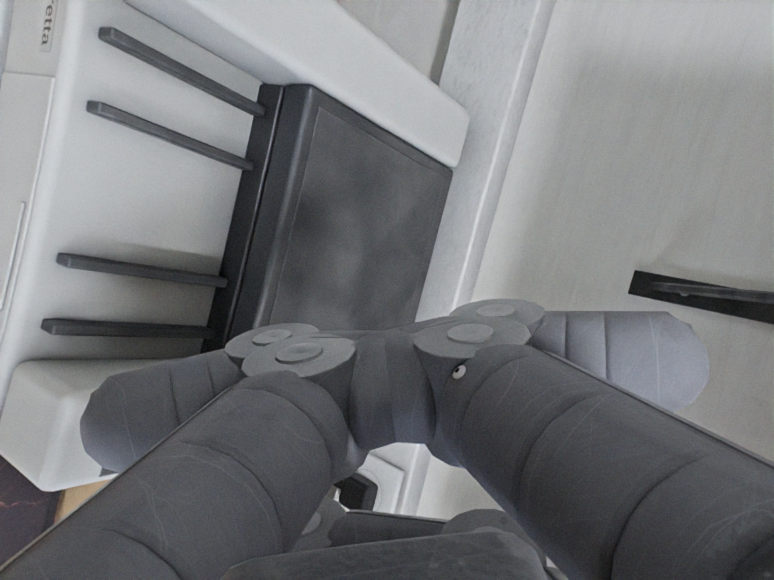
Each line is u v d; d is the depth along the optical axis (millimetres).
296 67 409
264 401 83
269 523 70
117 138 392
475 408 82
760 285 505
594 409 69
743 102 526
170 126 419
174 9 357
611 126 587
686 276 536
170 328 441
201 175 447
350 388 97
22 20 392
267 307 443
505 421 76
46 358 392
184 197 440
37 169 367
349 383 97
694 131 545
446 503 656
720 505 53
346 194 483
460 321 107
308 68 415
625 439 63
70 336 400
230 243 475
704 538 52
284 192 433
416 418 97
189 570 59
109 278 410
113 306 418
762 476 56
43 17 377
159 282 441
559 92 622
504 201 646
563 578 106
